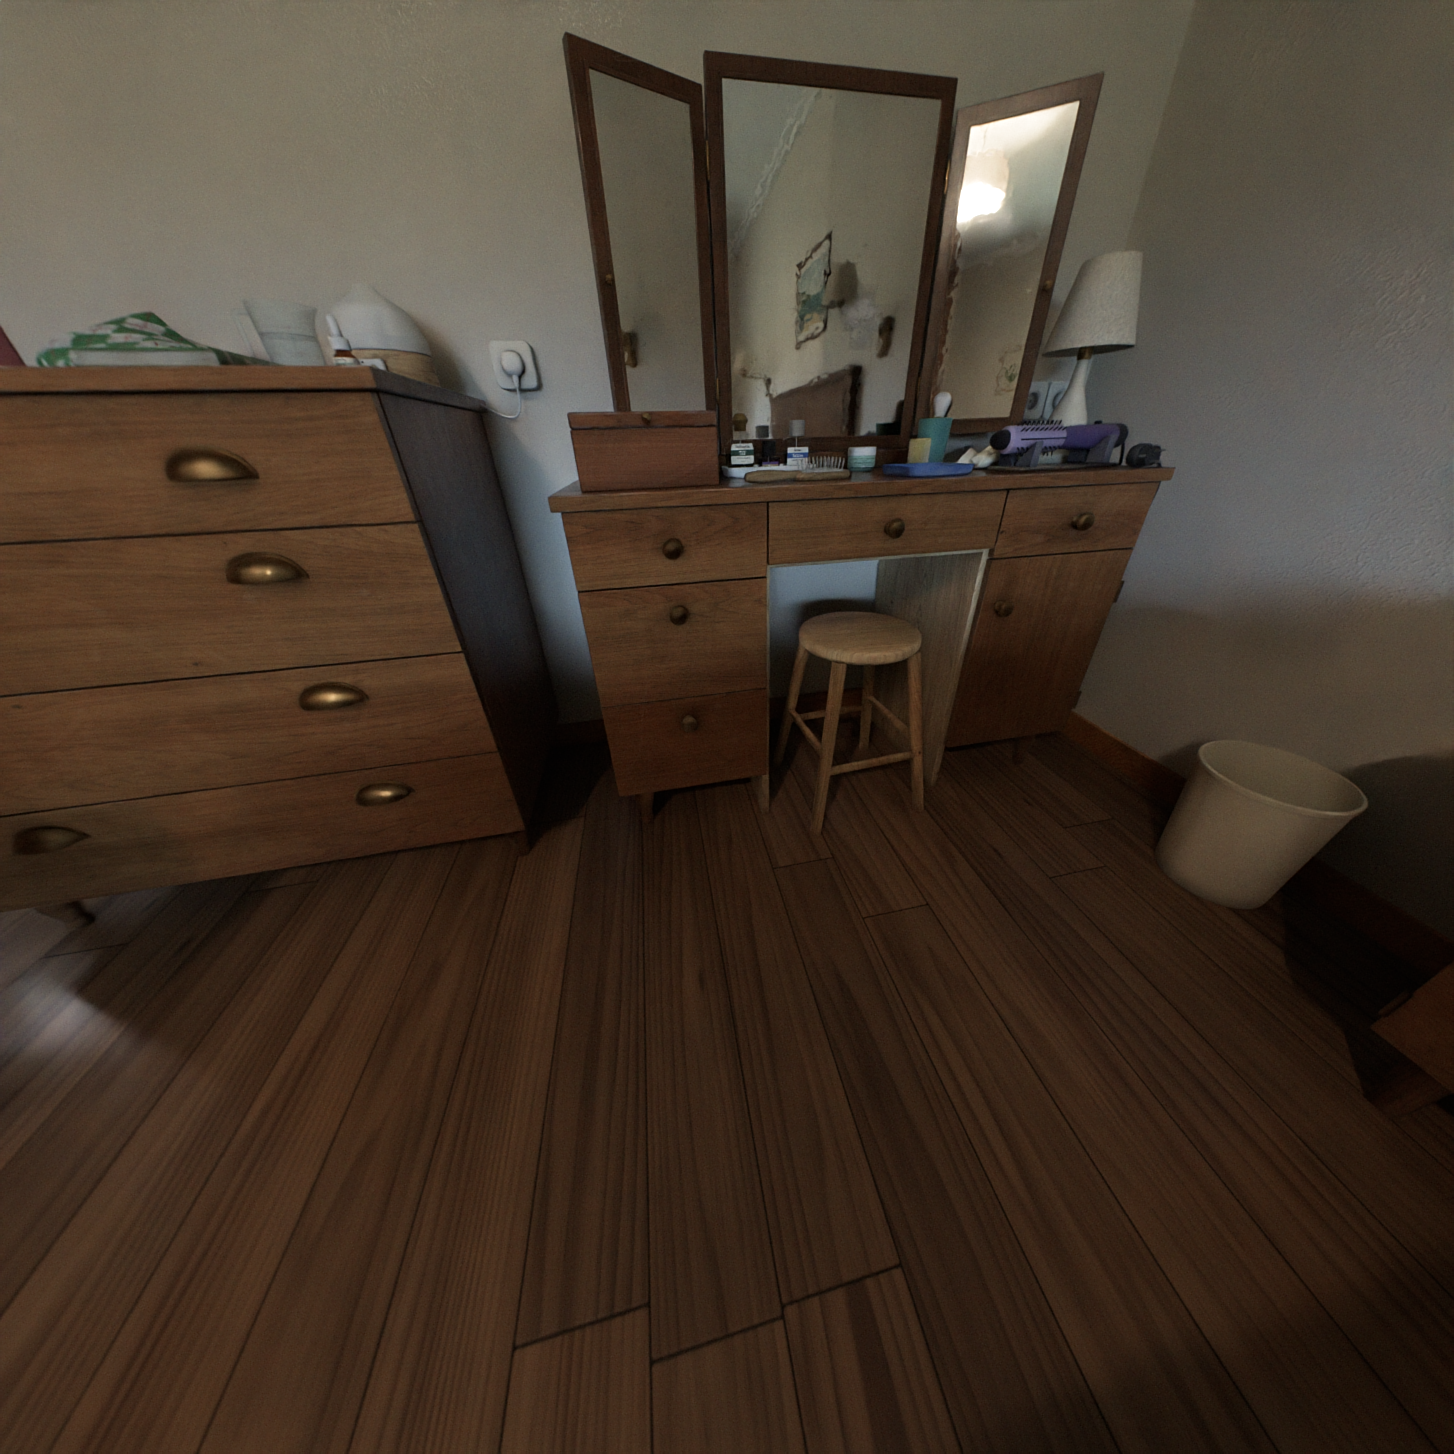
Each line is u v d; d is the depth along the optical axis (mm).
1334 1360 471
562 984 821
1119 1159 605
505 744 921
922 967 831
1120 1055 705
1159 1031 732
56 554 613
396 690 788
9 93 728
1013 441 893
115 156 776
